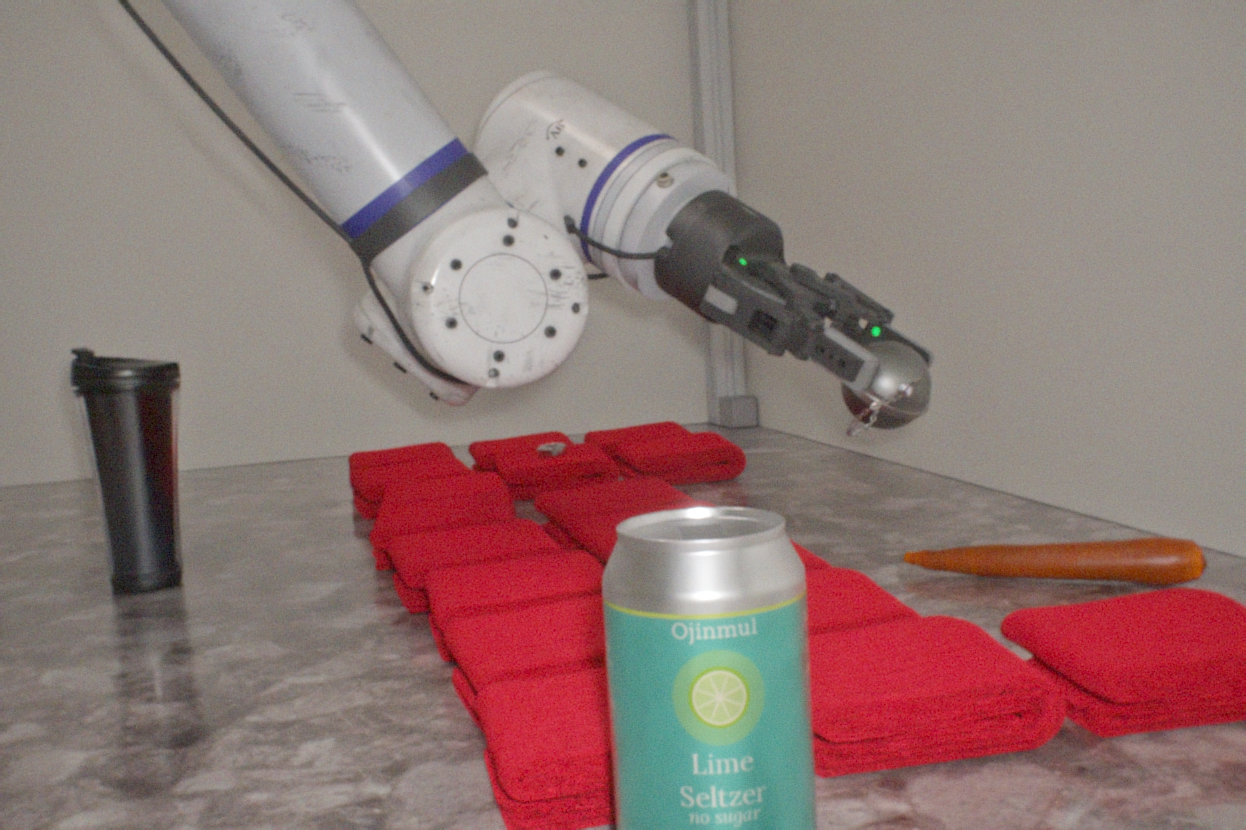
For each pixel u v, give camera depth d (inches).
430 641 29.33
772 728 15.62
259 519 46.06
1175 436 34.52
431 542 33.90
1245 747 20.69
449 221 28.22
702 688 15.37
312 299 60.47
